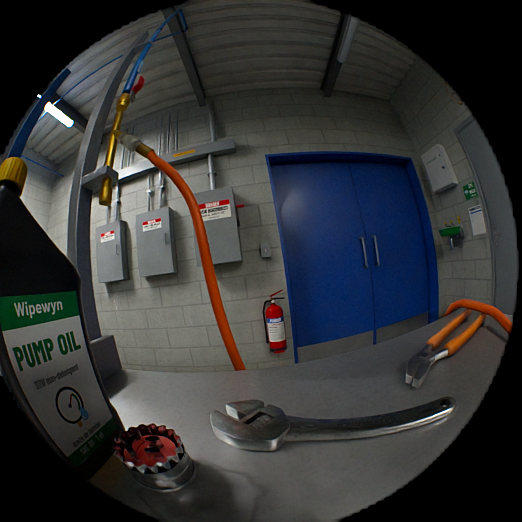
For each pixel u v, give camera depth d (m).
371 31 0.537
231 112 1.881
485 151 0.524
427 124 1.311
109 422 0.098
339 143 1.809
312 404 0.158
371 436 0.090
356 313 1.903
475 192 0.963
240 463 0.095
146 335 1.851
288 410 0.156
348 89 1.759
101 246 1.791
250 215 1.832
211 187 1.797
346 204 1.941
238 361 0.267
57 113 0.963
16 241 0.059
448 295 1.637
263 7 0.568
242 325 1.807
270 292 1.803
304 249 1.951
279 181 1.984
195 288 1.838
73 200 0.267
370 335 1.883
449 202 1.439
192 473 0.080
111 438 0.090
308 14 0.601
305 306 1.934
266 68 1.540
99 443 0.075
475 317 0.173
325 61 1.336
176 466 0.072
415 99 1.259
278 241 1.813
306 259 1.947
